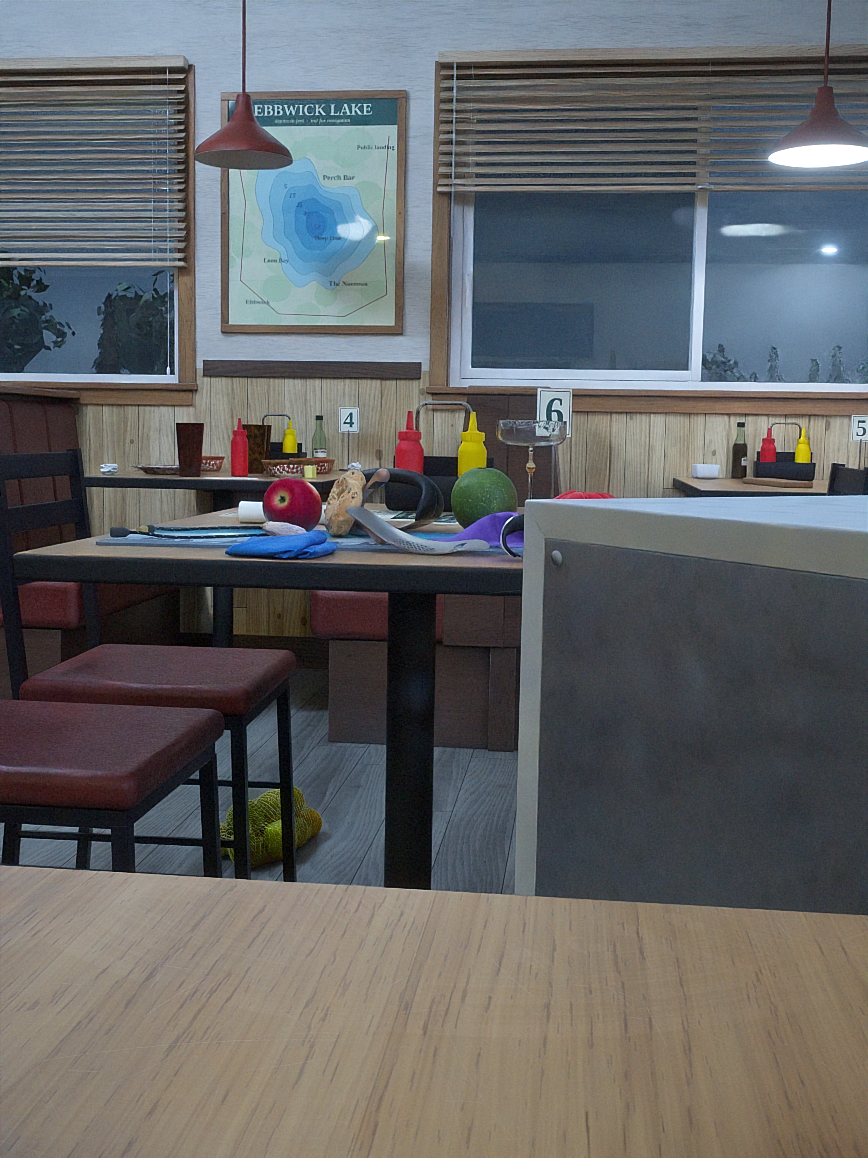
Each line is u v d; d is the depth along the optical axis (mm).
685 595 619
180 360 4869
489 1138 265
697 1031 315
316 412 4844
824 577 546
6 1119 269
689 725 621
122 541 1597
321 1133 266
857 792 536
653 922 385
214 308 4847
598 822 683
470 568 1413
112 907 389
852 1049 307
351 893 404
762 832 583
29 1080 285
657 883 645
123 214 4799
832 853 549
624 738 662
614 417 4718
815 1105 281
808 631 555
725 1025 318
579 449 4745
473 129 4603
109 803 1608
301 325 4794
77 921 378
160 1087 283
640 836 655
